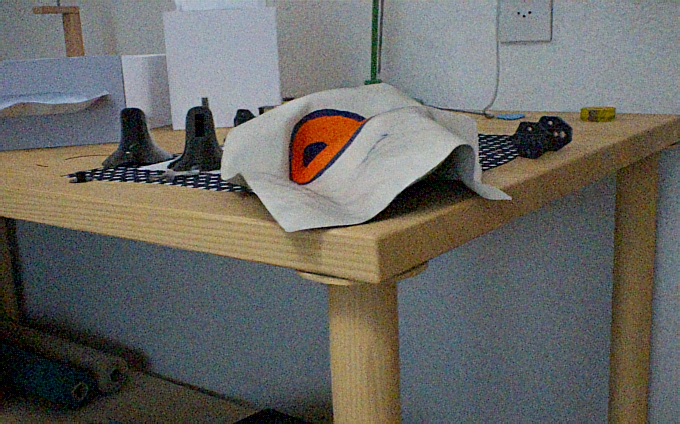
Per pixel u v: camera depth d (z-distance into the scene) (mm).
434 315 1513
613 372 1231
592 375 1345
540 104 1299
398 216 618
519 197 739
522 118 1199
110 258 2098
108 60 1117
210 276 1875
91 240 2132
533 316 1388
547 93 1288
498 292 1419
